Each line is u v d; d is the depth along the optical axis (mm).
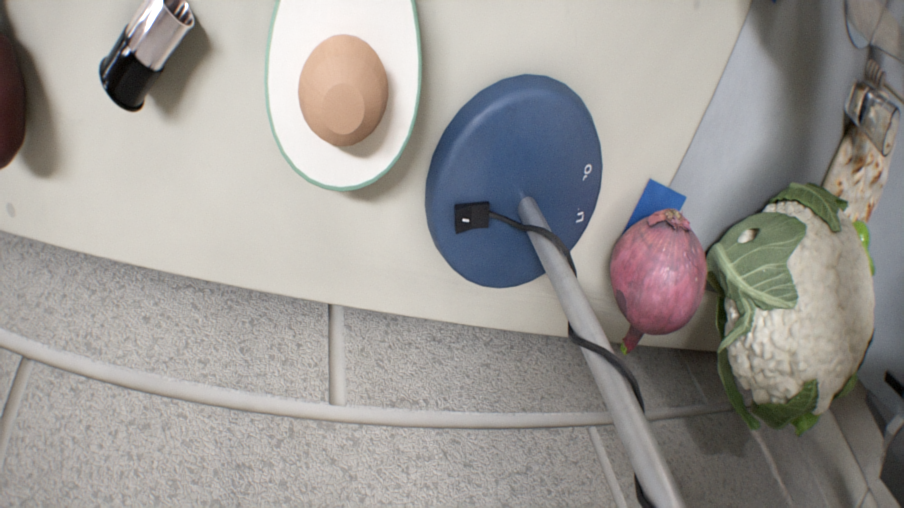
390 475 223
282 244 238
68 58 148
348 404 244
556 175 234
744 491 317
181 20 159
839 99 282
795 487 349
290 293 258
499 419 285
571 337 177
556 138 223
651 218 258
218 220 219
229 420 203
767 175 307
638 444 136
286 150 179
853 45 251
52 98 153
